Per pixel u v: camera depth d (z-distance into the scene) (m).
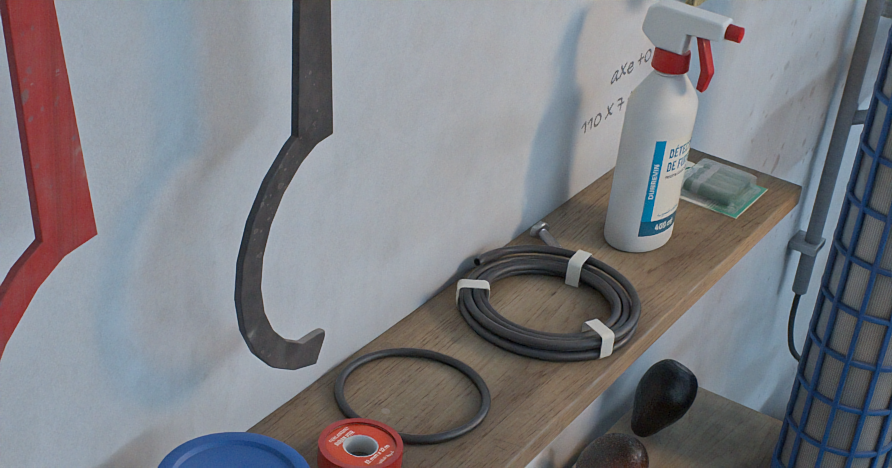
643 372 1.847
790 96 1.977
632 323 1.198
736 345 2.215
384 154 1.081
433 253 1.211
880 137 1.438
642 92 1.280
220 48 0.867
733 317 2.139
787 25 1.847
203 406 0.991
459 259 1.258
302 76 0.846
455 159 1.184
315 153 0.999
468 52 1.137
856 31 2.160
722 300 2.052
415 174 1.134
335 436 1.032
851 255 1.503
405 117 1.089
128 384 0.908
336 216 1.053
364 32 0.998
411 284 1.196
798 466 1.639
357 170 1.056
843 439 1.592
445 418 1.088
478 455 1.053
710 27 1.239
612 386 1.758
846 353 1.547
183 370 0.955
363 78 1.018
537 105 1.283
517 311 1.231
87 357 0.863
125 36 0.792
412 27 1.050
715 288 1.998
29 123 0.669
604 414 1.770
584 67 1.342
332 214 1.048
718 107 1.725
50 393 0.846
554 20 1.251
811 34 1.957
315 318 1.080
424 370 1.140
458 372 1.143
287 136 0.962
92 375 0.874
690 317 1.943
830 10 1.996
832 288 1.546
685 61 1.272
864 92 2.345
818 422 1.599
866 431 1.584
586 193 1.437
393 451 1.023
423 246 1.190
